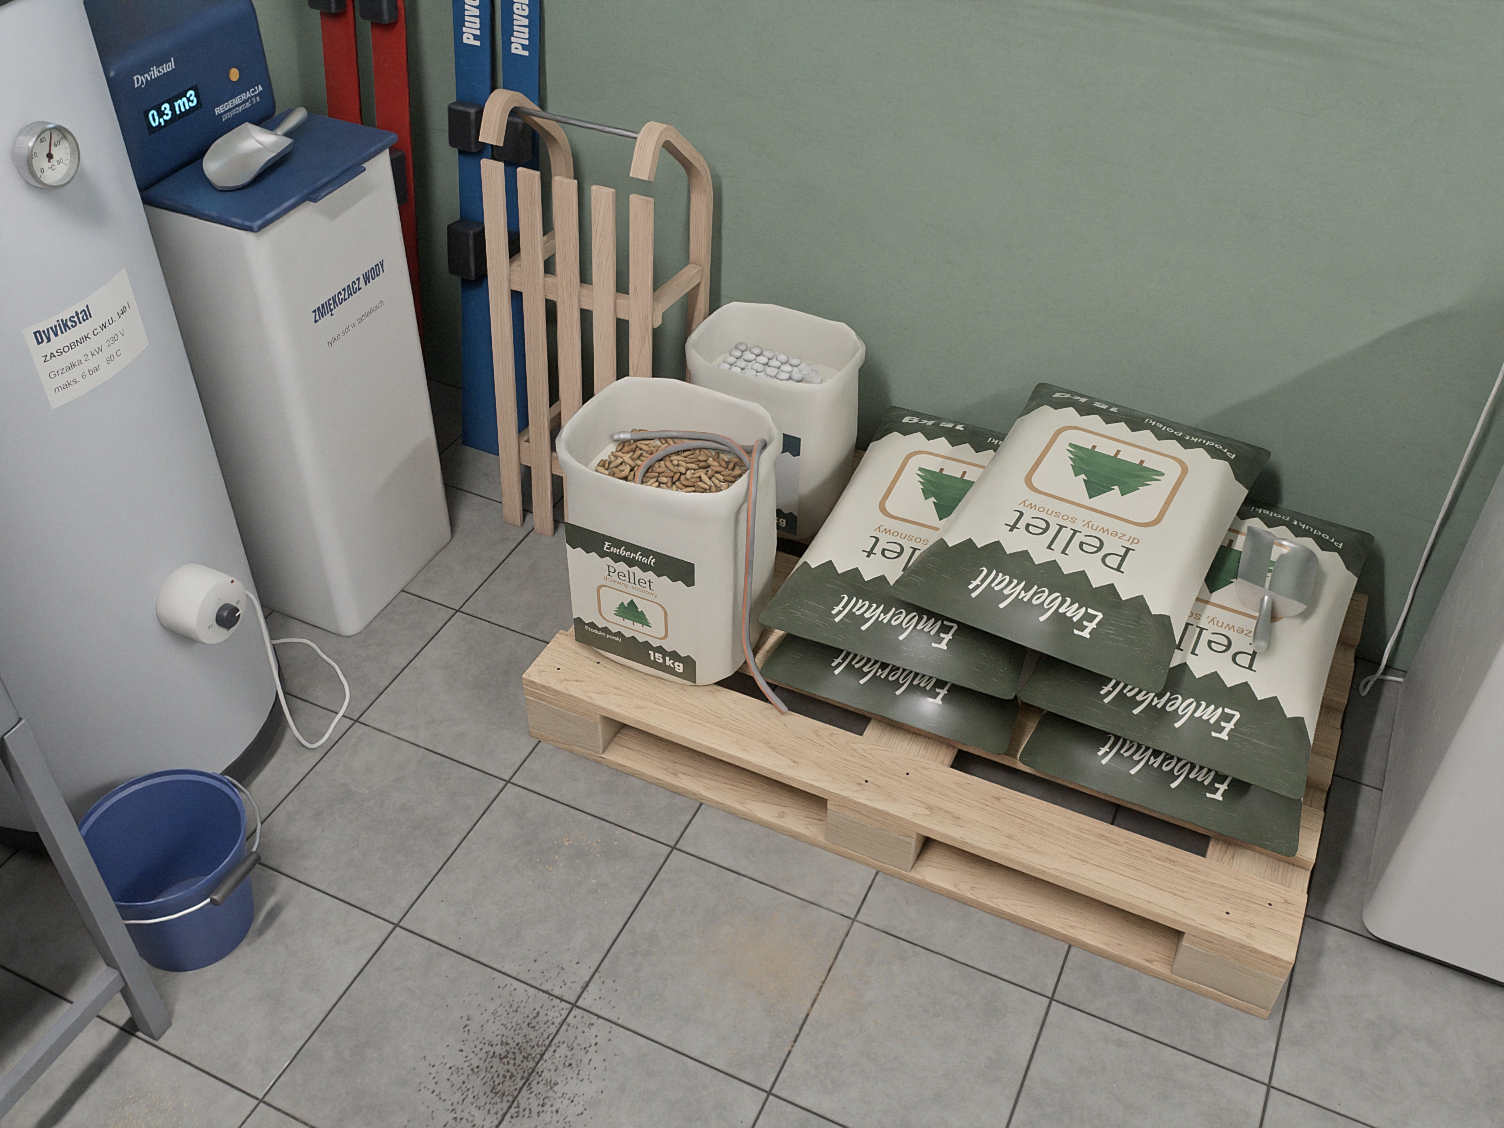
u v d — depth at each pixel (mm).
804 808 2195
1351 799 2251
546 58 2480
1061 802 2239
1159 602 1919
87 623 1853
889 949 2031
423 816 2202
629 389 2167
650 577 2062
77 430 1707
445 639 2499
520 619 2540
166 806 2022
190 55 2037
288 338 2098
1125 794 1993
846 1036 1926
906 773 2093
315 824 2187
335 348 2204
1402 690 2336
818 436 2327
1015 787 2261
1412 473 2241
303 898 2084
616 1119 1833
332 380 2220
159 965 1977
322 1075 1874
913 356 2522
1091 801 2241
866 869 2136
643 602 2103
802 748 2128
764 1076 1881
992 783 2081
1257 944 1878
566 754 2301
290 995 1963
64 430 1693
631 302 2332
